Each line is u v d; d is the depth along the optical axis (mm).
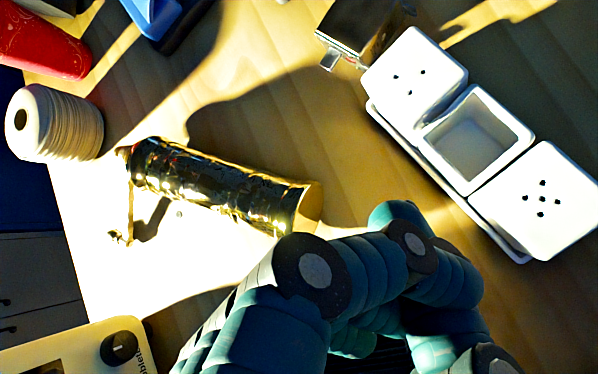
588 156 211
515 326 223
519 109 227
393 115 192
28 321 1158
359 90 273
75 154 373
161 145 300
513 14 231
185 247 340
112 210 386
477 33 240
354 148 273
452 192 226
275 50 307
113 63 397
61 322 1242
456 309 90
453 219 241
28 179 1387
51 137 342
